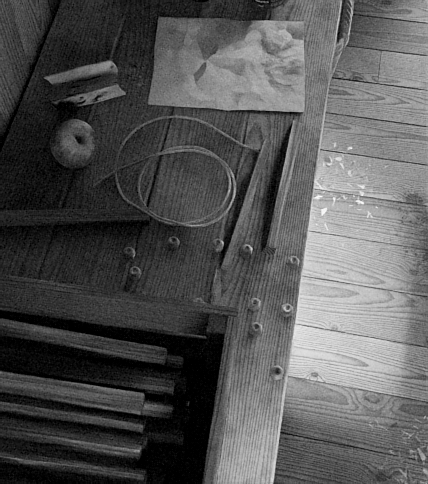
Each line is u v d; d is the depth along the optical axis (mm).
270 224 1063
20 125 1179
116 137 1167
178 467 898
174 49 1247
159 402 873
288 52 1257
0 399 842
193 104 1194
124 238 1074
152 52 1259
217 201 1108
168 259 1057
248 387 961
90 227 1083
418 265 1892
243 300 1024
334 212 1973
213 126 1175
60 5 1314
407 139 2096
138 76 1232
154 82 1219
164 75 1229
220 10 1310
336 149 2079
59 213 1075
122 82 1225
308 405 1707
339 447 1659
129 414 845
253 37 1269
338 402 1711
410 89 2189
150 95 1205
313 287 1860
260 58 1247
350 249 1916
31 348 906
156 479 828
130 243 1070
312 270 1884
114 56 1256
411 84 2198
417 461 1645
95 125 1179
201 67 1232
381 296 1848
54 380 842
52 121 1184
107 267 1050
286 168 1113
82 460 817
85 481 797
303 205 1104
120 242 1071
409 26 2316
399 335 1795
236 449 921
